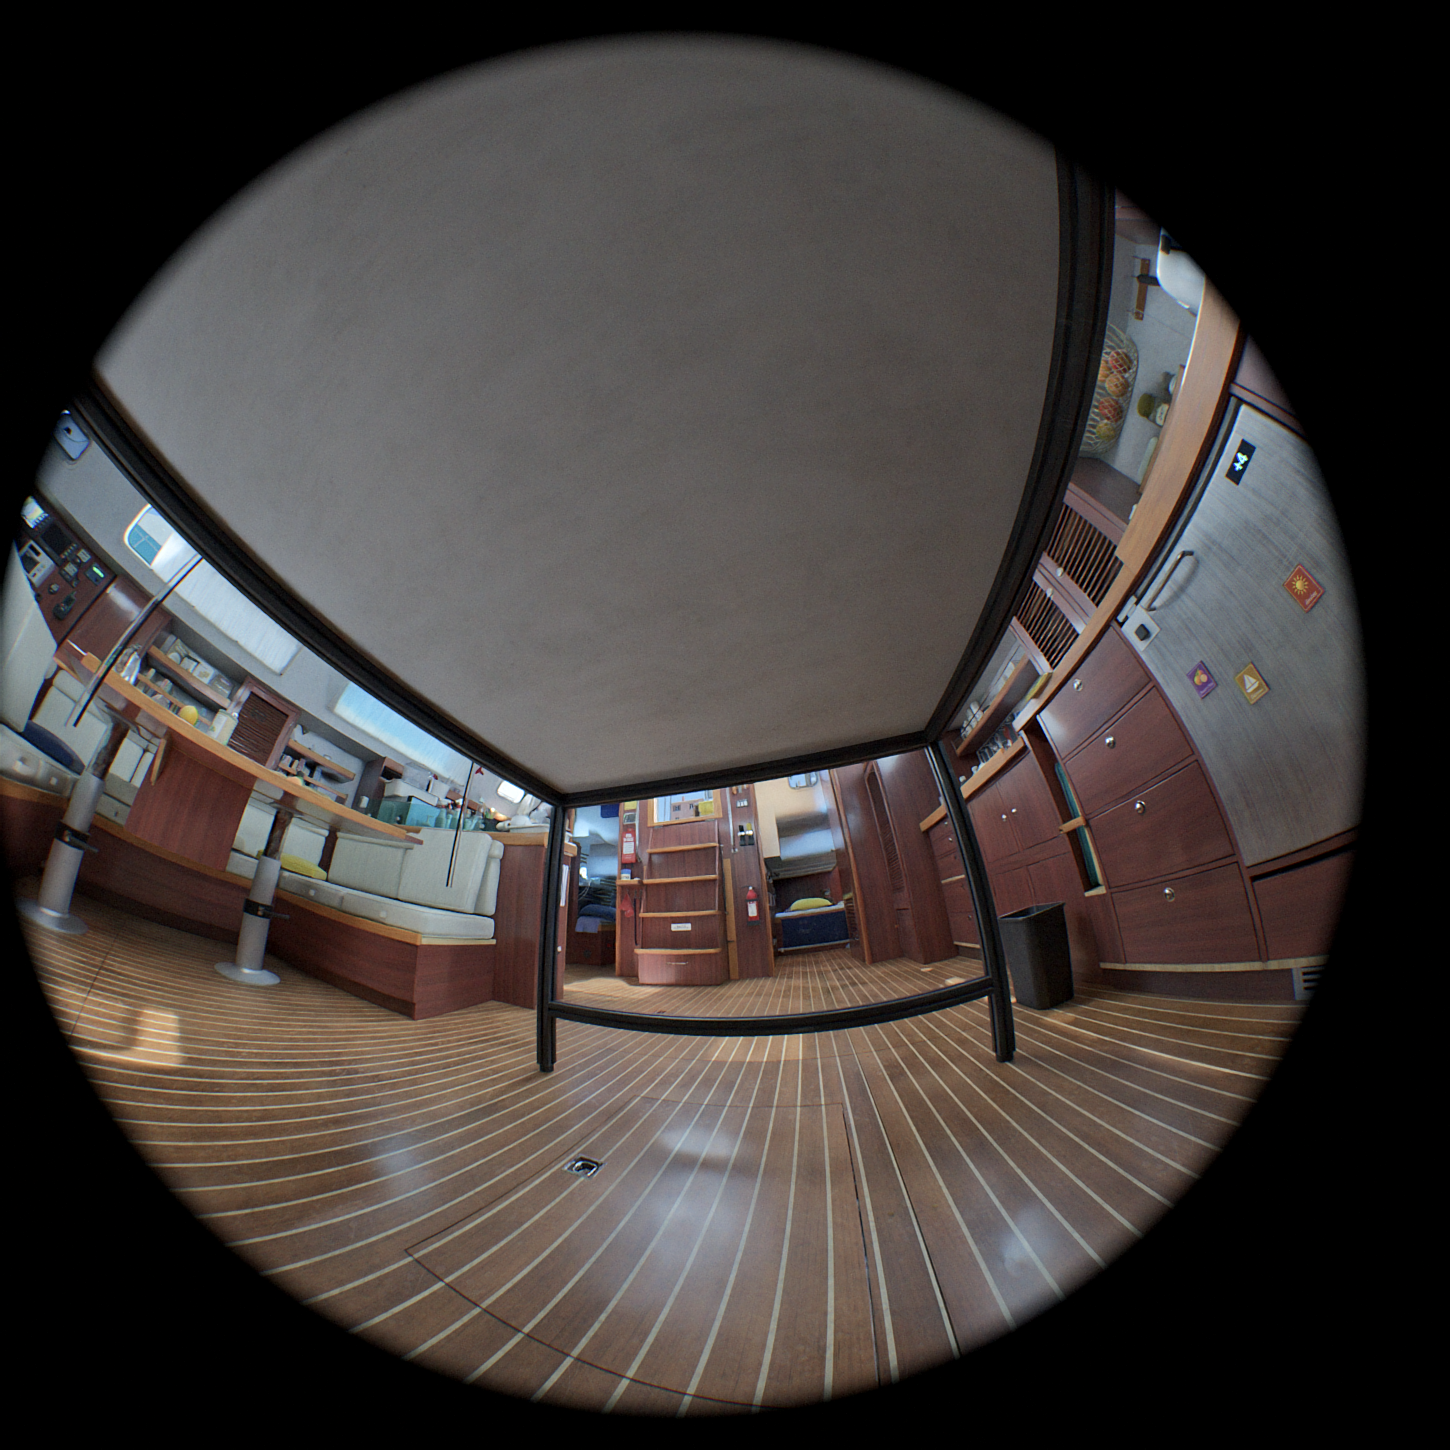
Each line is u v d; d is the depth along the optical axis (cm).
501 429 26.4
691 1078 67.0
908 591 45.8
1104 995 35.9
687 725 77.8
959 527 35.3
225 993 33.8
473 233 9.3
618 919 267.4
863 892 219.3
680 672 62.3
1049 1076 24.5
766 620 52.0
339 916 94.8
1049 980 50.6
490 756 84.9
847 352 20.4
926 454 28.0
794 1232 15.1
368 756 223.1
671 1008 144.0
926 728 81.7
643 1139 39.5
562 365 21.9
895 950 189.6
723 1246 14.3
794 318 18.4
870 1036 76.5
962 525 34.9
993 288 10.2
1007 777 99.0
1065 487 22.9
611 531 38.6
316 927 91.0
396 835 103.0
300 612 38.6
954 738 206.8
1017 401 19.2
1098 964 41.3
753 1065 72.3
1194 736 22.6
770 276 15.2
